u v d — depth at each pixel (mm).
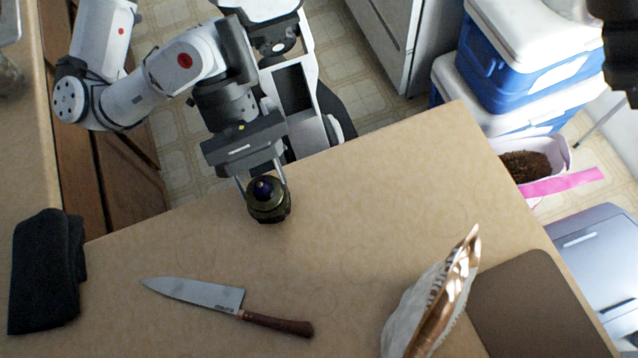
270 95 1103
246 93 649
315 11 2188
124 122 705
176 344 715
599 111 1765
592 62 1318
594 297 922
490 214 764
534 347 668
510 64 1167
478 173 797
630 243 959
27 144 900
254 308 729
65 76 697
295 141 1180
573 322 678
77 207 943
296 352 696
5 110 941
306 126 1169
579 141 1729
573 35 1101
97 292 760
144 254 782
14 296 736
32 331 736
